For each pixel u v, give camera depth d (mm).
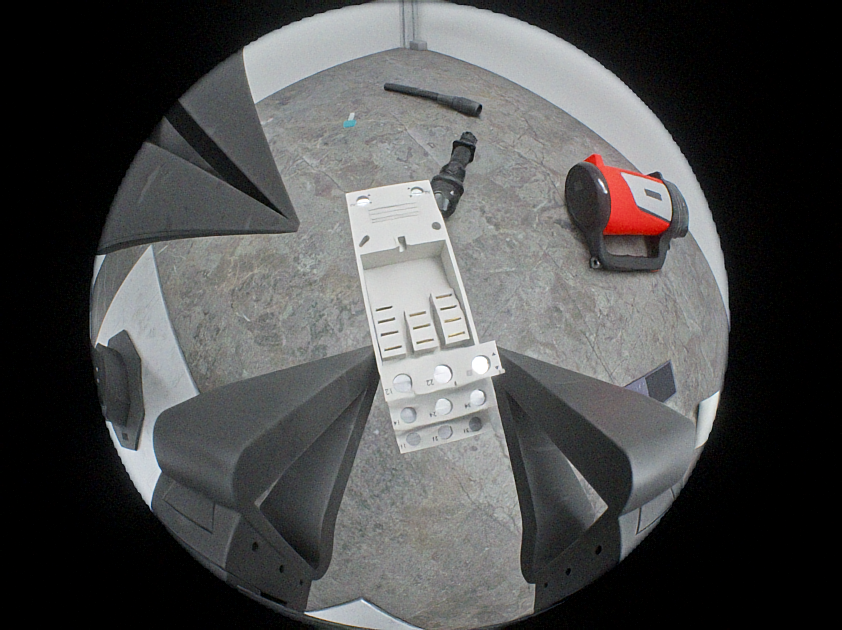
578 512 55
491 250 379
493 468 294
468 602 230
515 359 83
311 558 54
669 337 334
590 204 332
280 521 59
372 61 597
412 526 274
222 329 350
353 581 247
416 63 583
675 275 369
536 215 399
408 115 482
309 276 371
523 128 473
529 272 368
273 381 60
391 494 287
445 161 434
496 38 444
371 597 237
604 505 265
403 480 292
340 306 357
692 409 291
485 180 420
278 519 59
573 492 60
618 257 344
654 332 338
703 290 360
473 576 247
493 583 241
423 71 561
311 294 363
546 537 53
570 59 348
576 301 355
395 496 286
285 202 60
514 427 78
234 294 366
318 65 567
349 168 433
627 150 447
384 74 557
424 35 580
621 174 301
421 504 283
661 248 341
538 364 77
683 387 306
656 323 342
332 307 357
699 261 383
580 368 326
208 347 342
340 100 513
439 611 226
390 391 76
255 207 53
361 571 253
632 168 455
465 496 285
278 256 382
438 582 246
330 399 64
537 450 71
